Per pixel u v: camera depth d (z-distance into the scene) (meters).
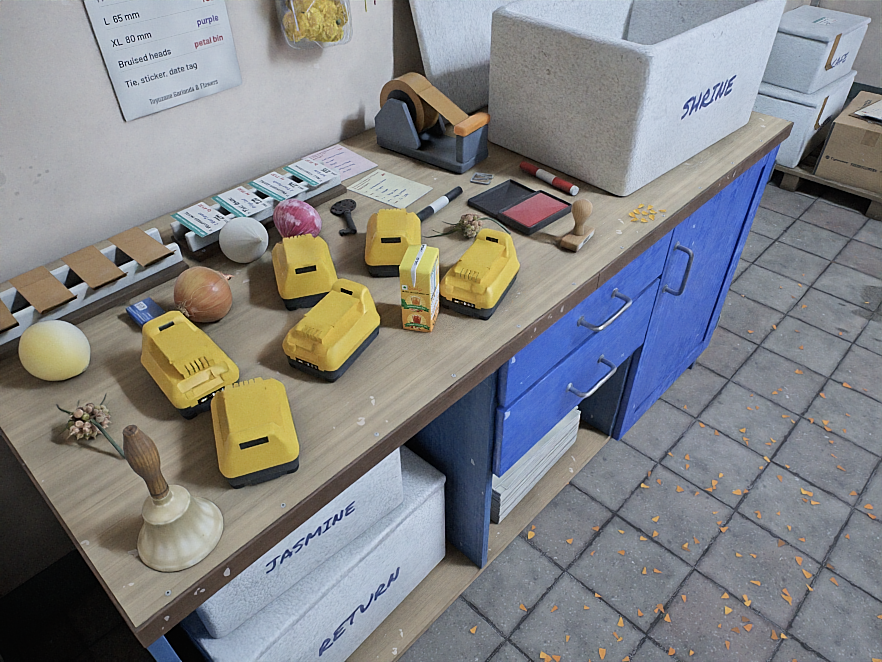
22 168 0.919
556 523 1.488
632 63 0.989
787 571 1.391
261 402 0.685
